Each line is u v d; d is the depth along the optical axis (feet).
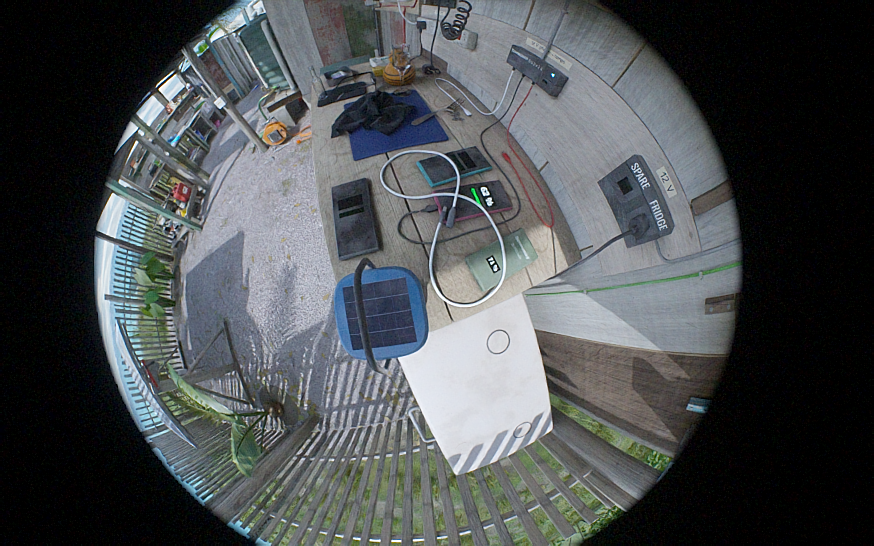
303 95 3.720
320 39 2.047
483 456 1.280
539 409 1.387
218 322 3.624
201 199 4.401
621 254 0.741
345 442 2.701
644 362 0.572
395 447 2.407
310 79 3.305
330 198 1.177
